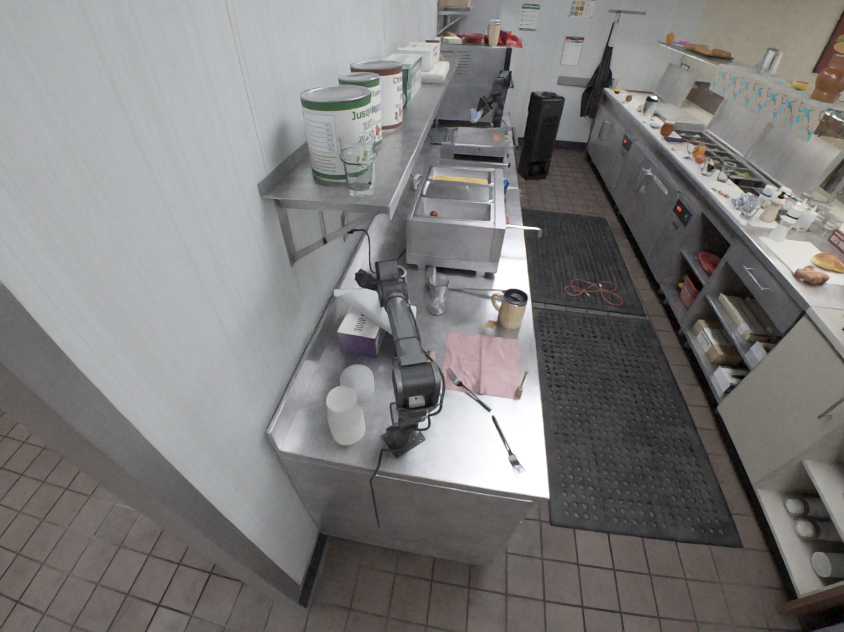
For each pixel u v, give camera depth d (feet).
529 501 3.062
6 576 4.699
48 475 5.839
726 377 6.485
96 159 1.416
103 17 1.337
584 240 11.304
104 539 5.164
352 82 2.981
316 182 2.837
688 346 7.982
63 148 1.280
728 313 6.746
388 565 5.040
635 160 10.937
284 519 3.781
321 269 4.047
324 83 3.498
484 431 3.413
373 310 3.925
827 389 4.355
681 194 8.359
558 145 17.066
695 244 8.102
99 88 1.378
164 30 1.634
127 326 1.670
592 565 5.006
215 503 2.521
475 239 4.805
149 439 1.871
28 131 1.153
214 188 2.161
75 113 1.302
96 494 5.645
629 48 14.080
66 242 1.342
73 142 1.313
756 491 5.309
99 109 1.394
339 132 2.598
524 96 15.991
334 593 4.784
